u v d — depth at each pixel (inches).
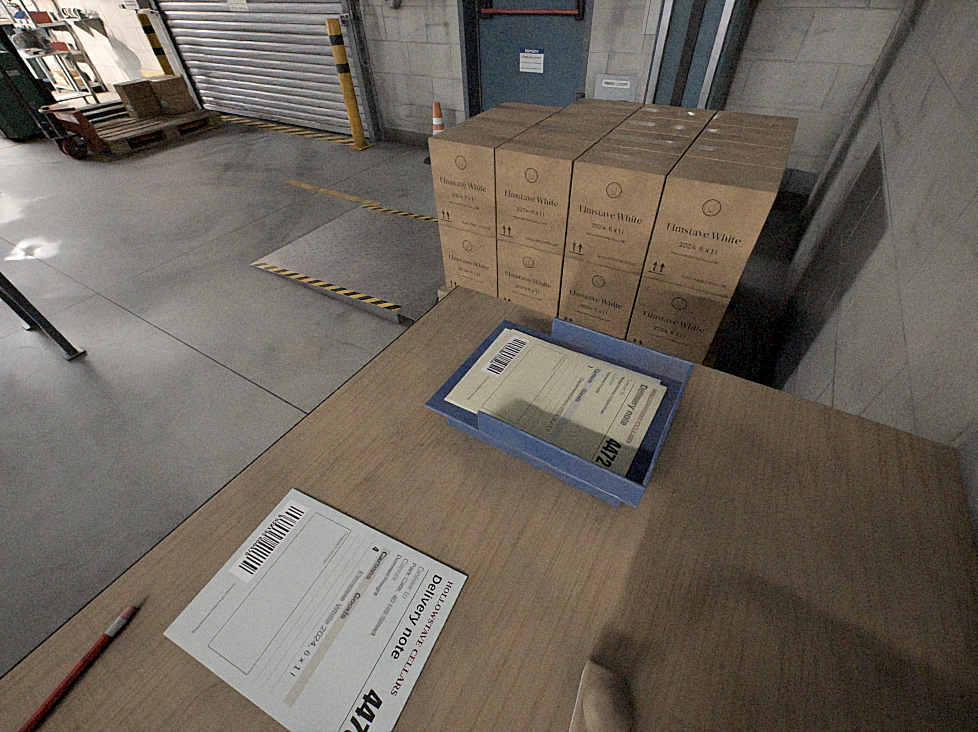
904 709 11.83
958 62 39.55
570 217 55.14
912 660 12.63
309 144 170.55
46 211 130.41
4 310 92.07
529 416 18.14
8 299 82.83
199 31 185.61
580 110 66.60
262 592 14.56
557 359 20.64
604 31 110.87
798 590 14.10
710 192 44.96
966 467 16.76
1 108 178.40
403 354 23.23
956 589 13.97
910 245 33.42
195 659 13.26
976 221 25.31
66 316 89.67
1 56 173.72
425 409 20.33
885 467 17.28
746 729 11.64
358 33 146.86
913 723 11.62
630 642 13.20
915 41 60.66
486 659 13.00
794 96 99.28
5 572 51.33
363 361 76.43
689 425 19.13
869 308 36.64
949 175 31.56
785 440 18.38
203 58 194.79
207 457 62.48
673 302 55.01
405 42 141.50
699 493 16.73
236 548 15.76
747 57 99.44
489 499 16.84
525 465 17.91
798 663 12.67
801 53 94.38
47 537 54.37
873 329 33.92
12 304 83.55
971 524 15.43
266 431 65.62
